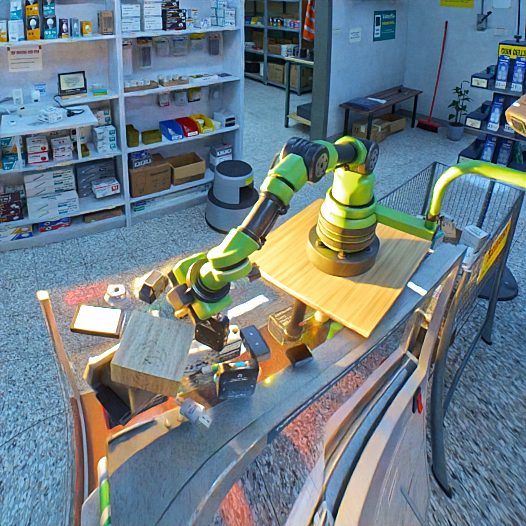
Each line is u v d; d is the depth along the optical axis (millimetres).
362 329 467
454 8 3299
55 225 2020
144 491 294
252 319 1386
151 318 428
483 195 1977
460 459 779
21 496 722
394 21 3737
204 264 467
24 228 1905
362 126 3291
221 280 399
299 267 682
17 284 1602
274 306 1456
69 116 1812
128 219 2198
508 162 1212
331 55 3271
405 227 590
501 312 1102
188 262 474
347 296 565
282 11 6007
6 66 2035
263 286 1612
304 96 5096
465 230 1002
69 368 653
